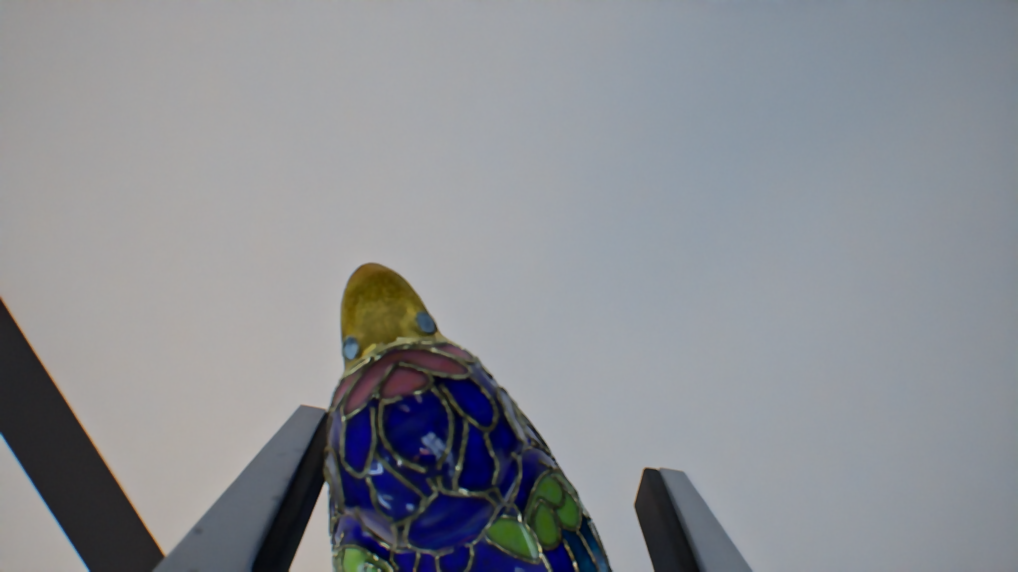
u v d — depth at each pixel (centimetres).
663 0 24.0
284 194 23.5
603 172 23.9
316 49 23.5
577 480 23.9
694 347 24.1
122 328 23.3
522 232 23.8
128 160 23.2
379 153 23.6
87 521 23.2
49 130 23.1
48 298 23.1
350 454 6.8
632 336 24.0
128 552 23.3
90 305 23.2
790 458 24.3
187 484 23.4
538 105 23.8
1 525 23.1
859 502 24.4
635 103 24.0
